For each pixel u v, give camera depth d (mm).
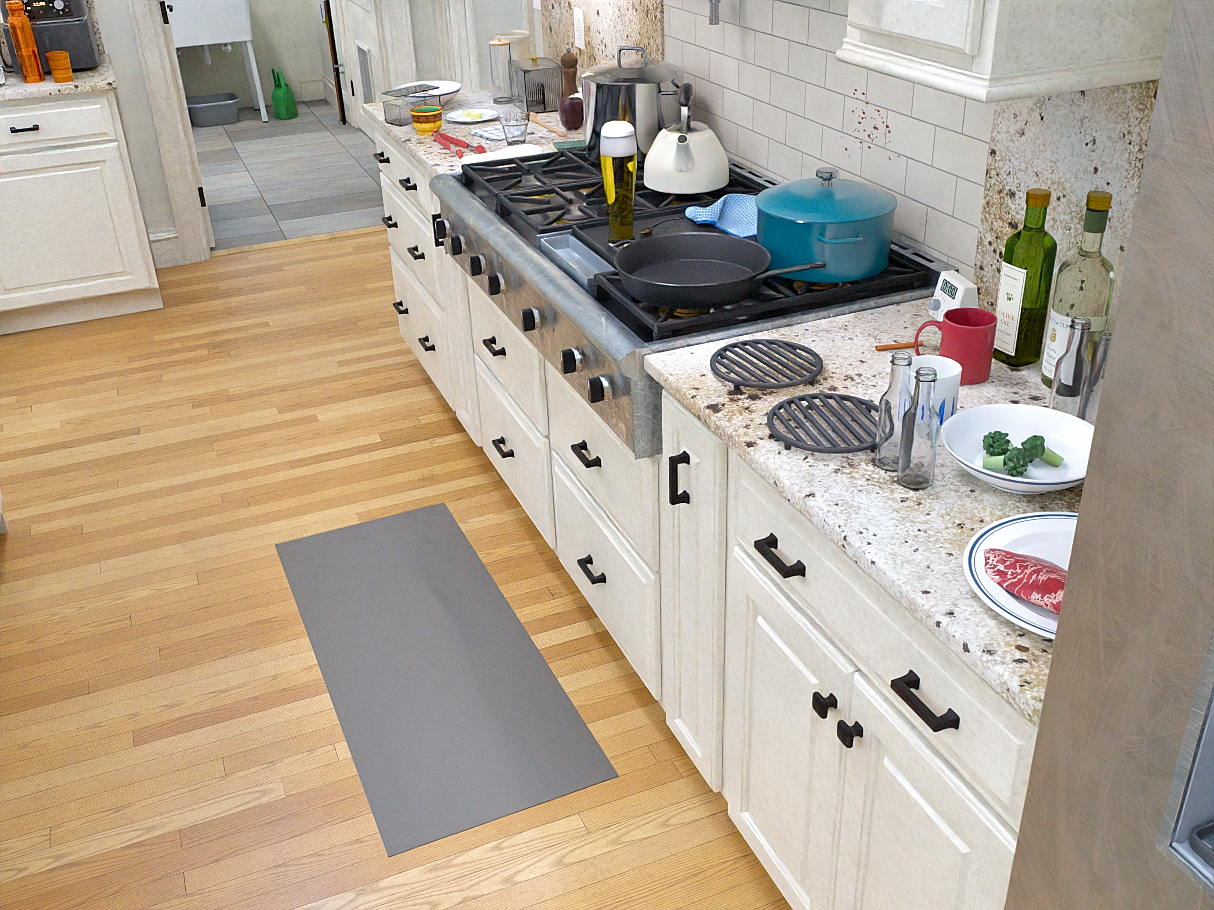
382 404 3915
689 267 2200
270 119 7744
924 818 1460
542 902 2103
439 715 2537
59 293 4502
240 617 2890
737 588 1842
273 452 3642
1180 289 833
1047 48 1529
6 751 2497
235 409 3920
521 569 3032
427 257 3422
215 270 5152
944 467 1592
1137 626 945
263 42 7970
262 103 7599
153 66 4846
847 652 1562
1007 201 1971
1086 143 1781
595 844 2217
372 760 2422
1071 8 1517
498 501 3336
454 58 5070
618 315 2151
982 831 1342
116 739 2518
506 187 2739
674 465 1910
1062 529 1418
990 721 1280
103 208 4432
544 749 2434
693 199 2680
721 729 2084
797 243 2093
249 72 7870
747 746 1961
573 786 2344
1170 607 907
